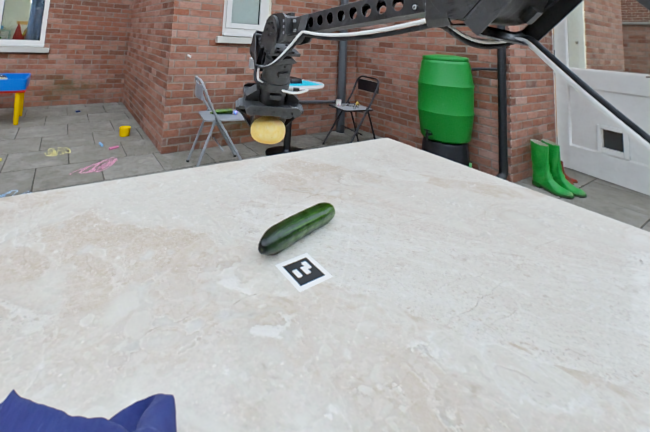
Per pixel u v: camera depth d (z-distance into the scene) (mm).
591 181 3114
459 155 3026
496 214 707
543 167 2887
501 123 2999
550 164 2946
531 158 2983
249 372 347
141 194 707
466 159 3031
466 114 3022
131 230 579
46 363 344
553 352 390
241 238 574
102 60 5206
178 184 762
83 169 2746
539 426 312
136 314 409
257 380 339
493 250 581
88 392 319
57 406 306
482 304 457
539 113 3324
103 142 3415
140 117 4084
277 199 719
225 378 339
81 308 413
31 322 390
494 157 3089
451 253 566
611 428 314
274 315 420
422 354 378
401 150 1094
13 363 342
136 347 367
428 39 3772
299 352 372
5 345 361
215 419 303
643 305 472
